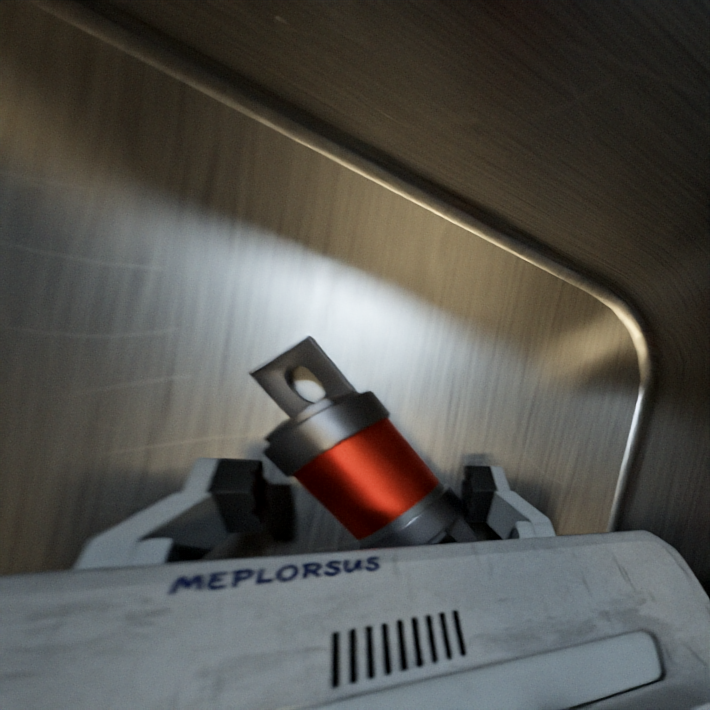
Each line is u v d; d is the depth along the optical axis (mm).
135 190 119
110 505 126
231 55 115
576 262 178
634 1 83
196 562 85
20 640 66
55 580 74
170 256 124
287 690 74
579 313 189
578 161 125
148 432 128
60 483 121
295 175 135
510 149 126
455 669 88
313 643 81
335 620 86
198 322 129
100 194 116
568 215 149
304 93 122
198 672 71
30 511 119
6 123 107
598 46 92
